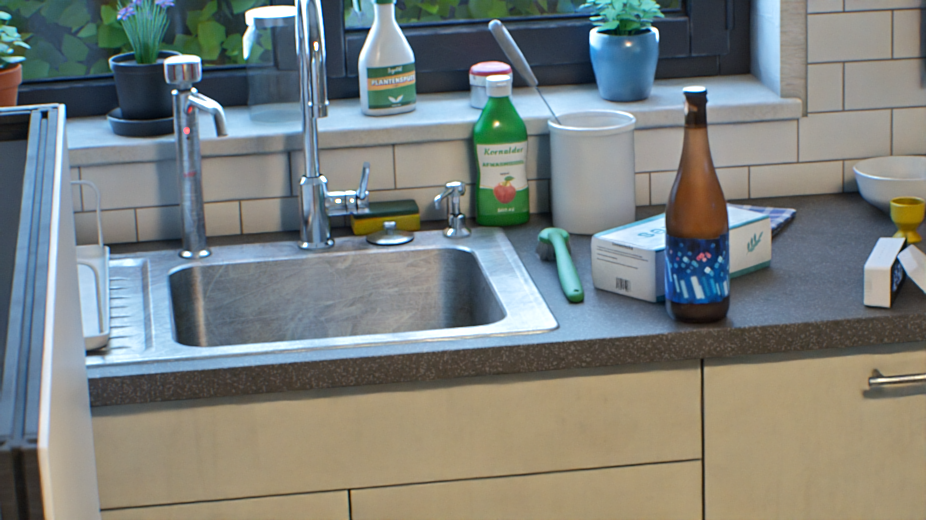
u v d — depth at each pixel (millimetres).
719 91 3787
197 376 3059
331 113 3704
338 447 3152
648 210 3717
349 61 3756
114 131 3617
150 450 3108
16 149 2724
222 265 3504
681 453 3239
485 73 3682
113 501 3120
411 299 3565
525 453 3200
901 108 3768
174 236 3627
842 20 3708
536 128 3662
